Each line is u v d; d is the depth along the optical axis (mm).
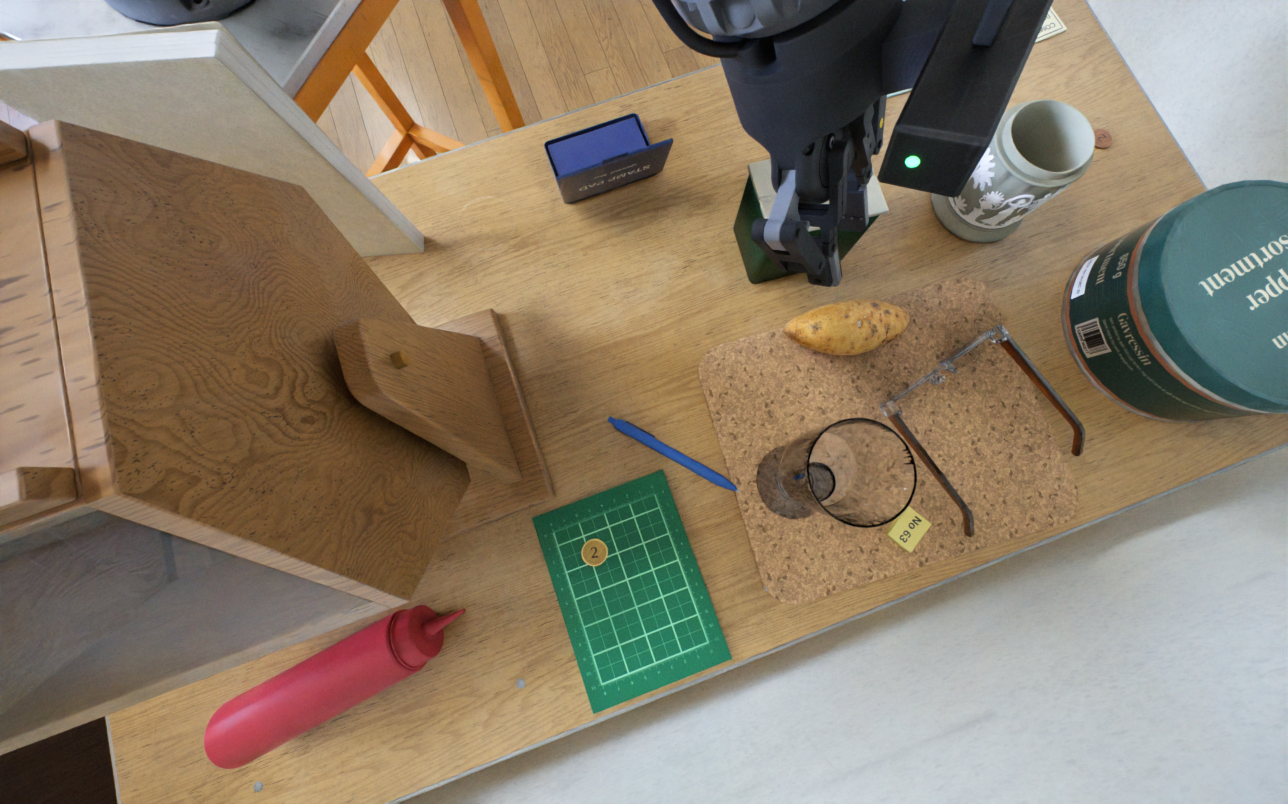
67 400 124
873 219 357
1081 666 278
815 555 386
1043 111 375
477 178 454
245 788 363
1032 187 365
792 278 434
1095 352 398
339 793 362
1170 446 404
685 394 415
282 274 215
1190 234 347
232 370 168
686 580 385
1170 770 199
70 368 125
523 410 398
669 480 402
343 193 347
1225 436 405
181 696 375
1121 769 208
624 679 372
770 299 430
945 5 156
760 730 331
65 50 235
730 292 432
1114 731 227
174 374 146
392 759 366
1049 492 394
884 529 390
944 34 148
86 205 138
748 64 175
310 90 480
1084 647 293
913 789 237
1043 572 403
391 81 1288
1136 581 341
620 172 399
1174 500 445
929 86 144
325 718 335
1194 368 336
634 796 311
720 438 404
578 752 392
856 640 406
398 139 1022
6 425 122
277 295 206
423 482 273
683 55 1296
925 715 285
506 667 377
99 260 136
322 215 269
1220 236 347
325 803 361
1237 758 194
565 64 1294
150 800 362
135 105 259
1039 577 397
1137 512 449
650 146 367
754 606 384
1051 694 265
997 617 361
